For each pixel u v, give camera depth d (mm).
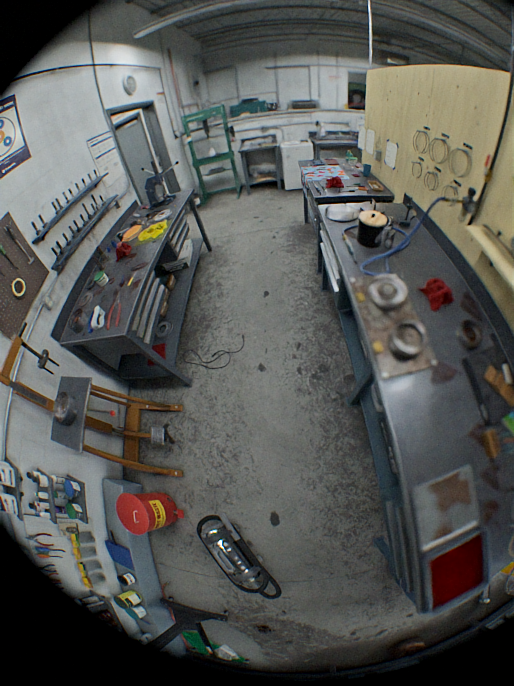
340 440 1372
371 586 630
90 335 913
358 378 1443
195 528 938
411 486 519
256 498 1130
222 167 3312
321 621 423
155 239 1409
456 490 471
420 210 1321
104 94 820
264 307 2084
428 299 964
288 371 1704
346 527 980
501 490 413
